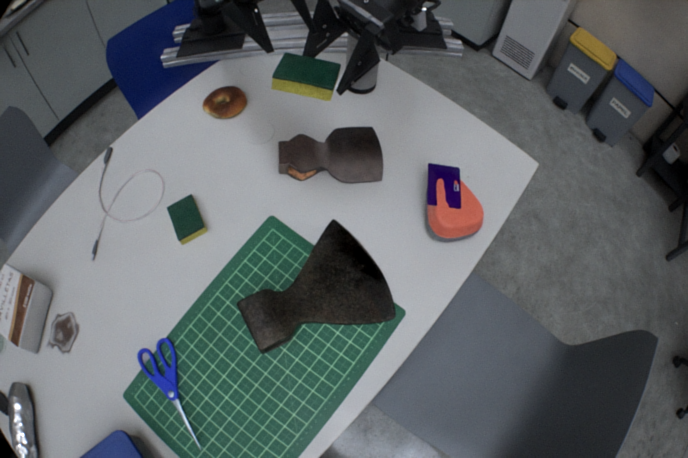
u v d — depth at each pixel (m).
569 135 1.865
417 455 1.121
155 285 0.596
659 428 1.125
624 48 1.620
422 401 0.813
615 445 0.463
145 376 0.518
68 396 0.471
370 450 1.123
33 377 0.467
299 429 0.513
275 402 0.529
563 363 0.822
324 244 0.644
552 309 1.398
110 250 0.614
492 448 0.756
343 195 0.705
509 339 0.898
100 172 0.691
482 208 0.652
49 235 0.610
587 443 0.536
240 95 0.769
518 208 1.605
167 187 0.686
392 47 0.431
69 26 1.197
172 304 0.584
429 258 0.662
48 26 1.079
